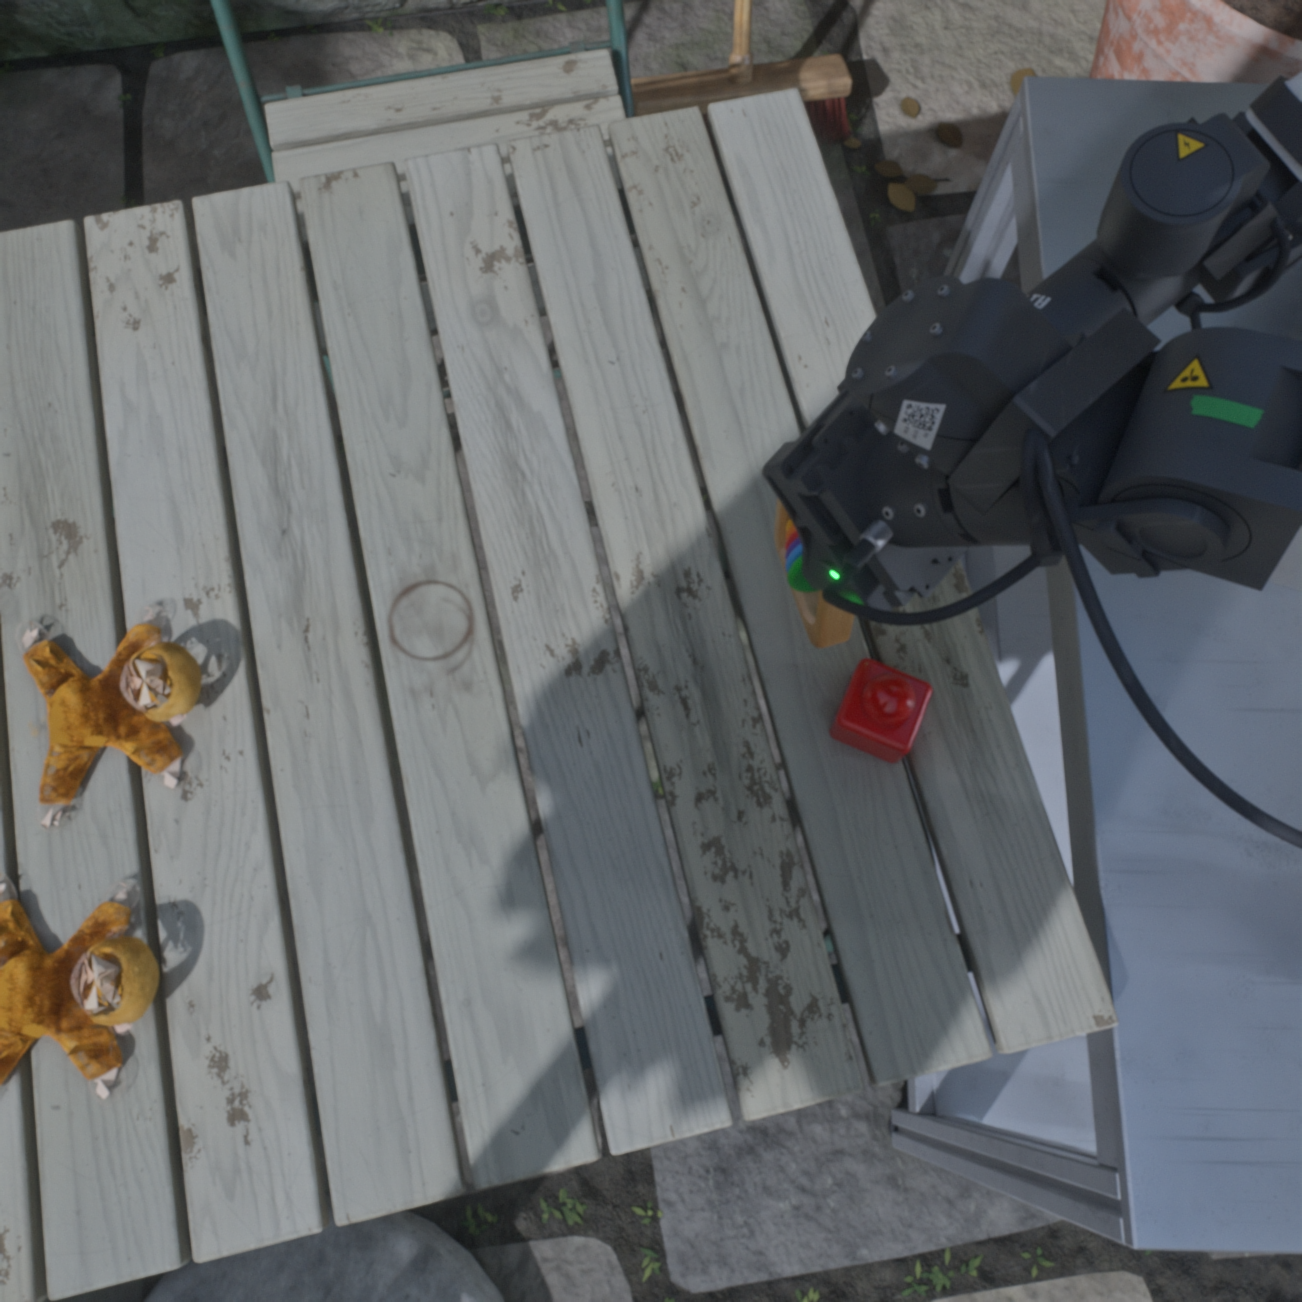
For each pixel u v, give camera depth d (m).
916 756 0.739
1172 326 0.874
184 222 0.857
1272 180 0.638
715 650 0.759
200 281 0.861
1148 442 0.414
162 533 0.779
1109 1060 0.722
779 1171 1.323
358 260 0.848
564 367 0.823
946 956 0.701
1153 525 0.419
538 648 0.758
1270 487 0.391
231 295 0.837
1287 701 0.784
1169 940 0.734
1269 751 0.773
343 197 0.865
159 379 0.815
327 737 0.737
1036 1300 1.287
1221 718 0.779
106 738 0.725
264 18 1.803
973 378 0.427
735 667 0.756
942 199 1.741
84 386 0.813
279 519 0.783
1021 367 0.427
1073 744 0.803
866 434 0.550
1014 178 0.971
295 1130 0.666
